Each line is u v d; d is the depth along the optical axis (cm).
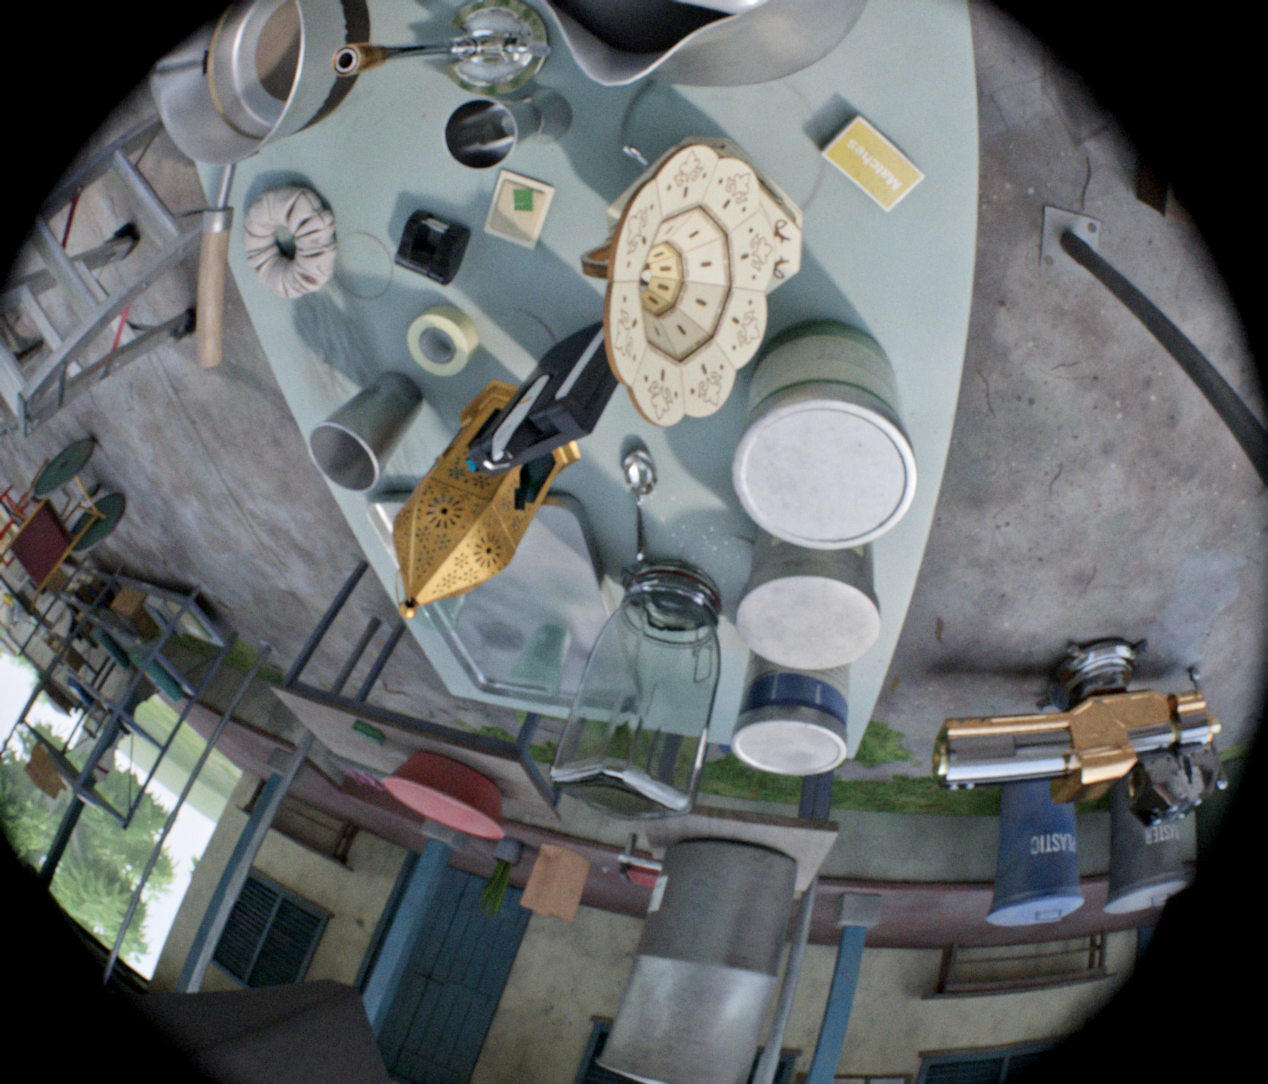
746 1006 65.9
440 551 38.7
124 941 996.2
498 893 273.1
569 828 277.4
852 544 35.1
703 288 26.2
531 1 24.3
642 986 70.9
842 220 30.9
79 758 1181.6
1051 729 134.4
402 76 29.3
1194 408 82.6
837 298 34.8
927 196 27.7
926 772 218.1
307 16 20.1
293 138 33.7
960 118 23.1
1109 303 79.3
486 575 41.1
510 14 24.6
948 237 29.0
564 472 52.7
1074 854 164.1
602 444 49.4
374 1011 216.5
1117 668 133.4
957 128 23.7
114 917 957.7
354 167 35.3
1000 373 100.9
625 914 399.2
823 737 48.4
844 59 23.1
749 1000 66.7
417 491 40.6
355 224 39.1
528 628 71.9
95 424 212.6
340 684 221.0
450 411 51.1
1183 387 81.2
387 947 243.9
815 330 35.1
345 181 36.3
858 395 29.1
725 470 47.8
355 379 51.1
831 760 51.1
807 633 43.1
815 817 77.0
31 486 206.5
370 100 30.9
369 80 29.7
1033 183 71.0
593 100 29.2
